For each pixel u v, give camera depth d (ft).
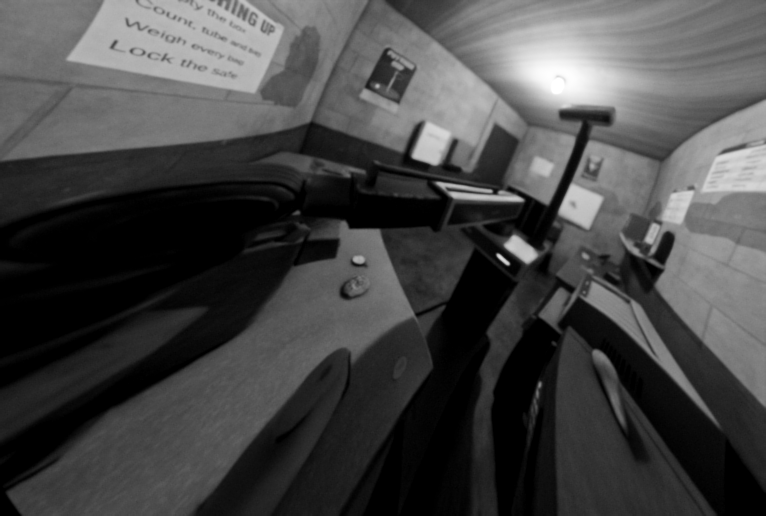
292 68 1.920
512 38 4.059
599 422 1.093
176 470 0.668
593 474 0.941
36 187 1.111
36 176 1.089
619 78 3.522
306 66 2.193
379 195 0.759
